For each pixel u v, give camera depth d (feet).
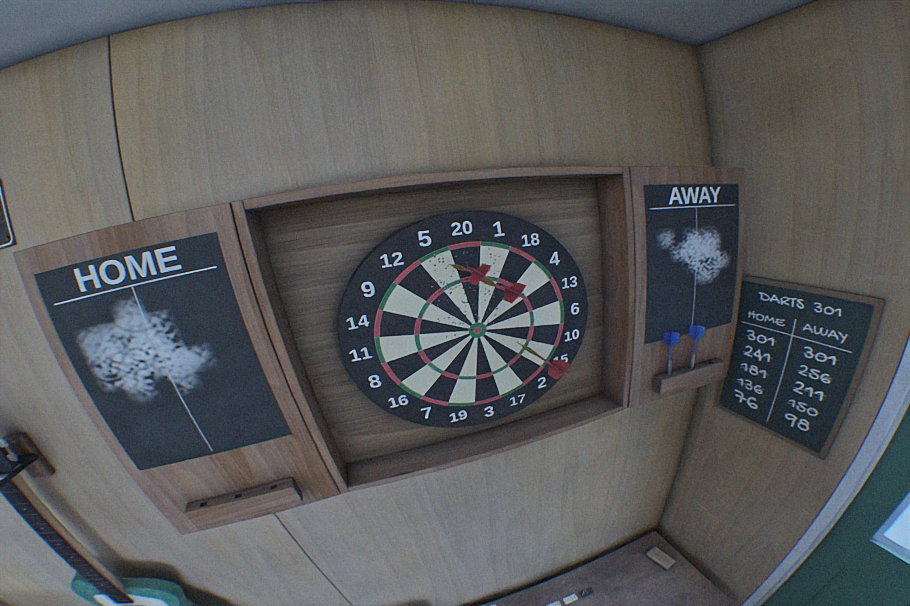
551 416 2.297
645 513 3.533
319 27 1.337
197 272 1.250
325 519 2.155
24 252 0.892
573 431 2.599
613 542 3.542
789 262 1.954
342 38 1.390
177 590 1.673
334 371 1.839
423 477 2.287
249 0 1.144
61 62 0.960
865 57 1.036
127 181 1.280
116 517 1.656
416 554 2.538
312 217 1.590
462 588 2.926
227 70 1.278
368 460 2.039
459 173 1.504
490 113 1.731
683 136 2.159
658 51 1.906
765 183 1.959
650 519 3.649
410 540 2.459
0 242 1.088
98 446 1.528
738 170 1.869
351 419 1.949
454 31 1.531
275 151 1.479
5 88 0.879
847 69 1.157
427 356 1.842
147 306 1.183
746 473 2.513
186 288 1.243
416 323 1.772
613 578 3.063
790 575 2.125
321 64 1.408
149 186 1.326
